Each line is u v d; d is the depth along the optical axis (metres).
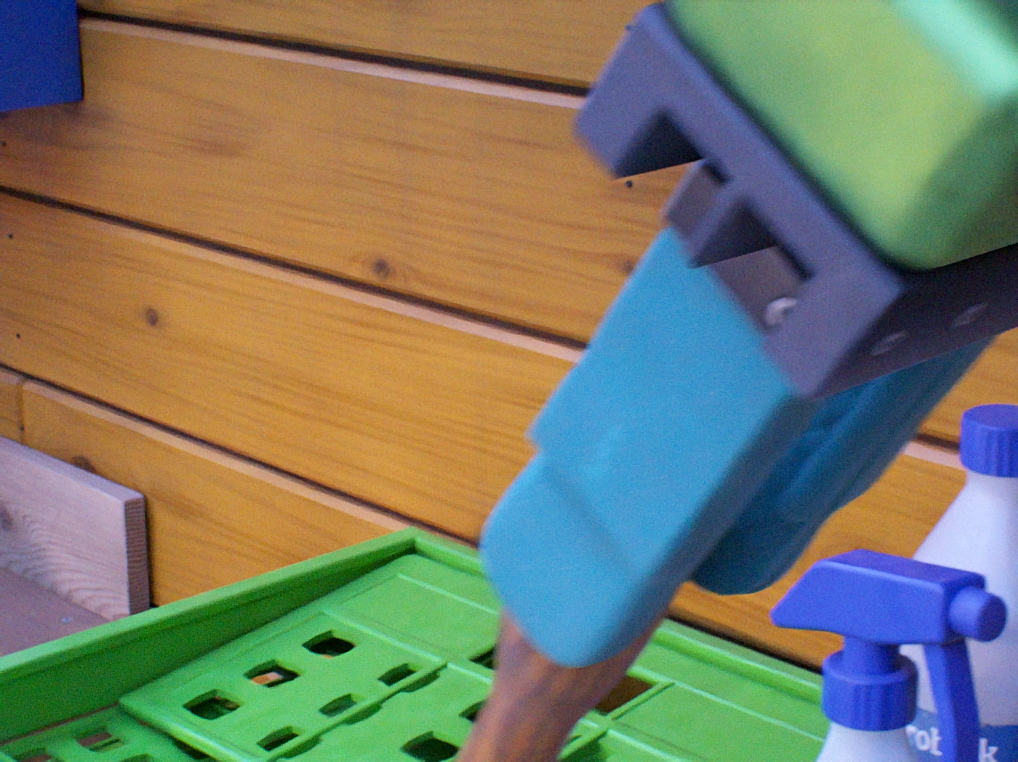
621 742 1.038
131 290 1.491
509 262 1.212
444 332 1.262
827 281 0.270
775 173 0.272
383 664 1.131
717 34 0.274
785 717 1.040
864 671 0.844
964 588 0.804
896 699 0.841
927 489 1.031
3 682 1.080
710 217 0.281
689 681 1.080
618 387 0.324
